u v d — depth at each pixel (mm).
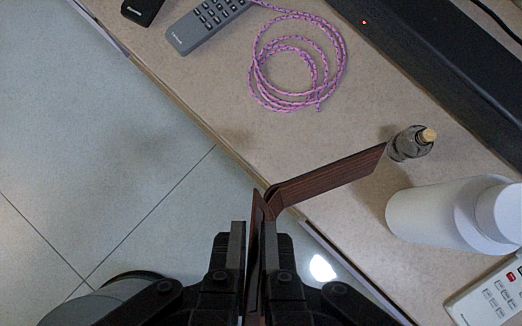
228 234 177
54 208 1057
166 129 1089
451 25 515
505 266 520
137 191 1065
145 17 564
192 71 572
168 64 573
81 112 1095
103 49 1121
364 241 539
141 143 1083
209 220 1055
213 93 567
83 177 1069
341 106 566
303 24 583
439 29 514
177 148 1082
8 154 1077
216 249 167
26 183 1066
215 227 1053
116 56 1118
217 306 129
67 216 1054
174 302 132
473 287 522
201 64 573
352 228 542
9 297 1024
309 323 117
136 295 133
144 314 125
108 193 1064
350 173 243
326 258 1043
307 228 899
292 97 567
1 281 1030
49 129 1087
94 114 1094
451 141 560
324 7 587
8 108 1095
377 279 532
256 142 558
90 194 1063
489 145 547
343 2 542
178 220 1055
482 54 510
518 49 580
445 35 513
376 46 579
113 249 1043
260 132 560
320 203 546
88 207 1058
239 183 1070
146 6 567
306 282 1034
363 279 823
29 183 1066
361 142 558
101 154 1078
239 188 1068
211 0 566
